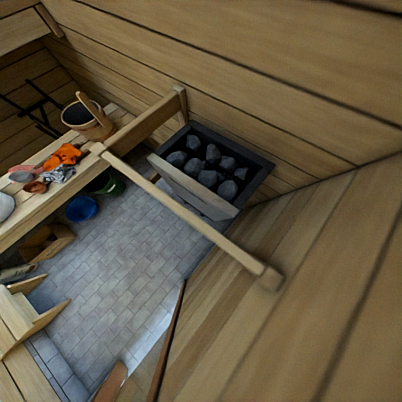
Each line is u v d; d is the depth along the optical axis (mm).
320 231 253
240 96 324
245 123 381
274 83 260
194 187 383
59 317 926
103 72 644
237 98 333
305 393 124
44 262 1045
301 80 233
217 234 268
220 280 456
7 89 827
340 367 118
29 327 708
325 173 355
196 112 471
